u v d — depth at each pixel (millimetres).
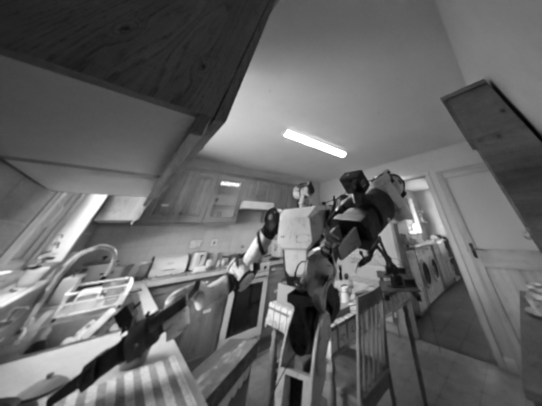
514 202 660
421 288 3144
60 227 1360
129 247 2070
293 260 724
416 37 1210
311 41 1206
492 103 837
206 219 2475
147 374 556
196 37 302
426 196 6296
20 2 174
